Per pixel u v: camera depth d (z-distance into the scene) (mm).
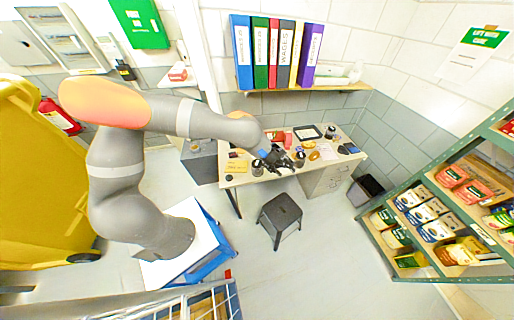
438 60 867
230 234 1339
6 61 881
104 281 979
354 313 1002
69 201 919
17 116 697
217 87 936
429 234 877
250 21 565
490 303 971
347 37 937
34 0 773
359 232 1450
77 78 260
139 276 1034
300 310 999
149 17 995
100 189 369
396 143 1278
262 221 1457
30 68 1003
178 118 377
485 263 789
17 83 631
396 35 1020
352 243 1369
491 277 582
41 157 792
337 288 1109
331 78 900
